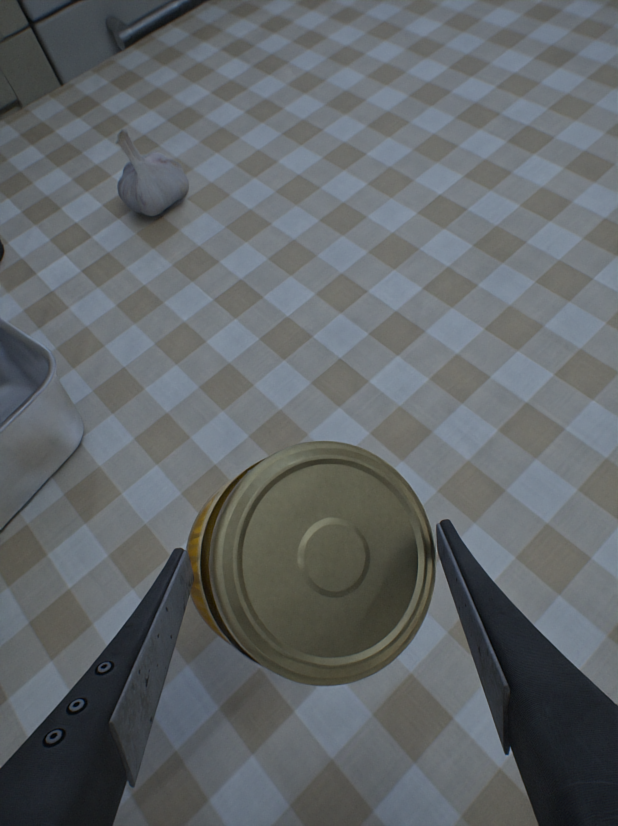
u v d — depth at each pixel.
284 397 0.402
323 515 0.162
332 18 0.650
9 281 0.500
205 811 0.286
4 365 0.424
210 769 0.294
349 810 0.278
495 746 0.283
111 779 0.108
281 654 0.148
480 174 0.490
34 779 0.098
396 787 0.280
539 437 0.362
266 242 0.483
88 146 0.586
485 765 0.280
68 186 0.557
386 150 0.522
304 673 0.151
